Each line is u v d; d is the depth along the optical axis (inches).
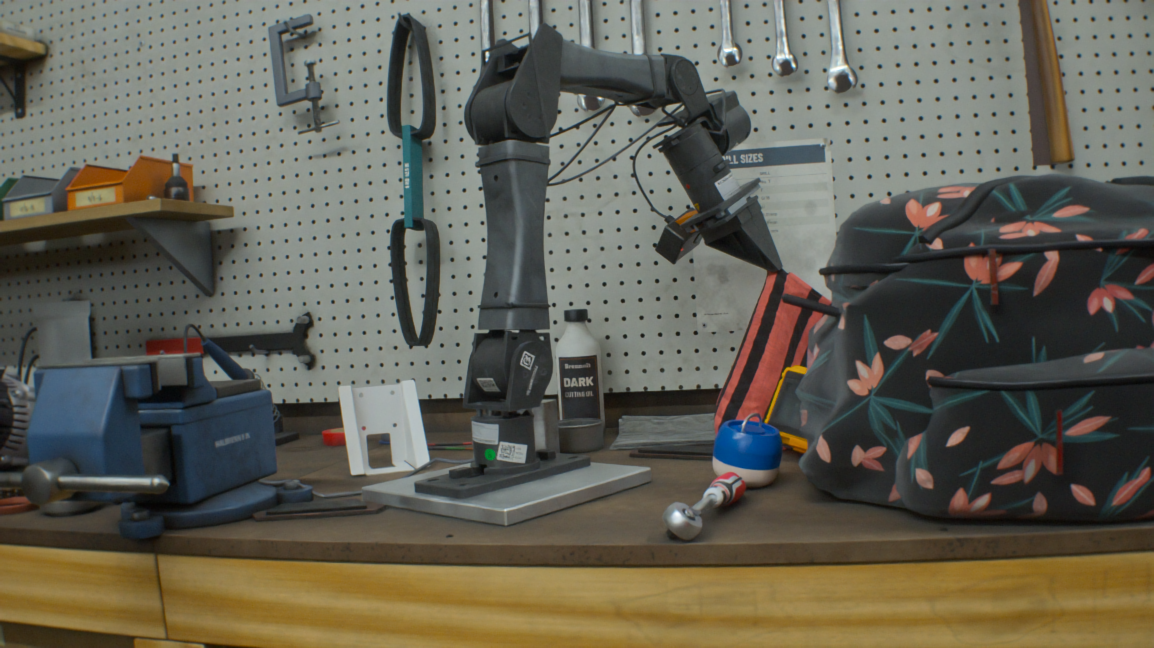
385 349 58.46
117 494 30.92
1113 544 27.31
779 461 37.56
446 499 35.89
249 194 59.88
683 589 30.36
